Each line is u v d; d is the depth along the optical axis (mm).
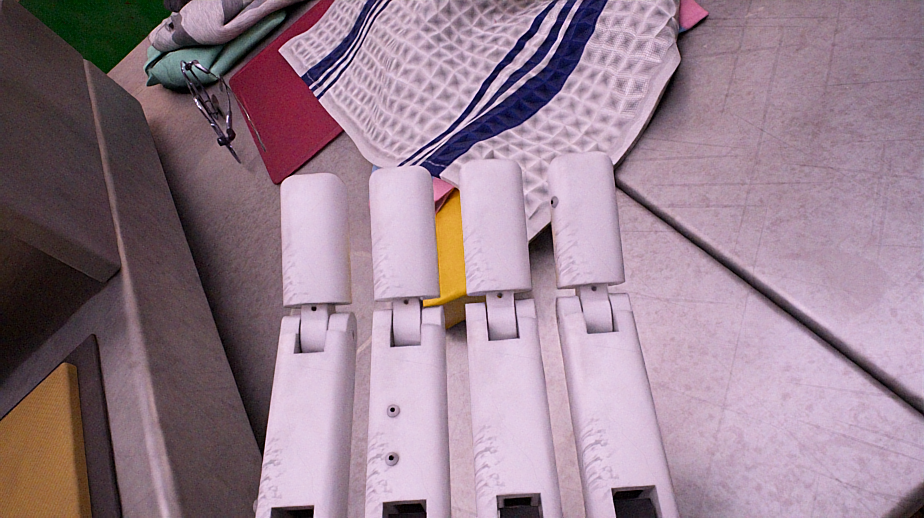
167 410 213
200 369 254
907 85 212
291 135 383
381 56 349
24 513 199
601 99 270
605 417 110
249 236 353
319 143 363
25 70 333
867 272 188
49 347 260
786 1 256
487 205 127
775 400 182
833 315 186
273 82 430
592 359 117
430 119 293
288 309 305
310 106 390
